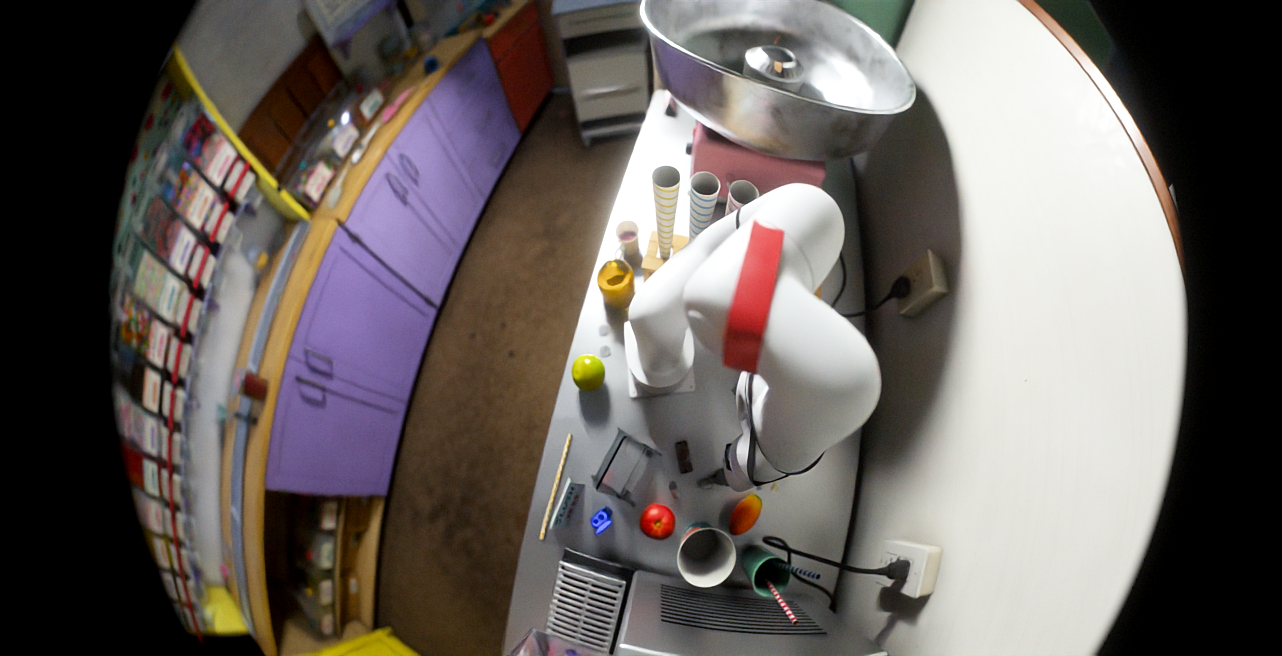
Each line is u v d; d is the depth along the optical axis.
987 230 0.325
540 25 1.663
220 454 0.487
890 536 0.436
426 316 1.453
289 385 0.684
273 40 0.412
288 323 0.667
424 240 1.336
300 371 0.736
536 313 1.599
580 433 0.635
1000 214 0.292
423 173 1.214
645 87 1.604
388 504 1.283
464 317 1.610
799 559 0.531
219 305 0.528
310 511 0.773
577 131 2.022
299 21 0.496
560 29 1.219
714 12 0.628
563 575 0.511
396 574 1.154
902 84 0.434
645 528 0.527
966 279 0.380
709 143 0.635
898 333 0.583
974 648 0.142
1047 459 0.160
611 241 0.774
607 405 0.652
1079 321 0.139
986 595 0.174
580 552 0.533
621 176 1.862
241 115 0.430
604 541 0.565
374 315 1.105
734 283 0.219
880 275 0.693
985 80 0.267
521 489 1.329
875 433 0.597
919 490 0.403
